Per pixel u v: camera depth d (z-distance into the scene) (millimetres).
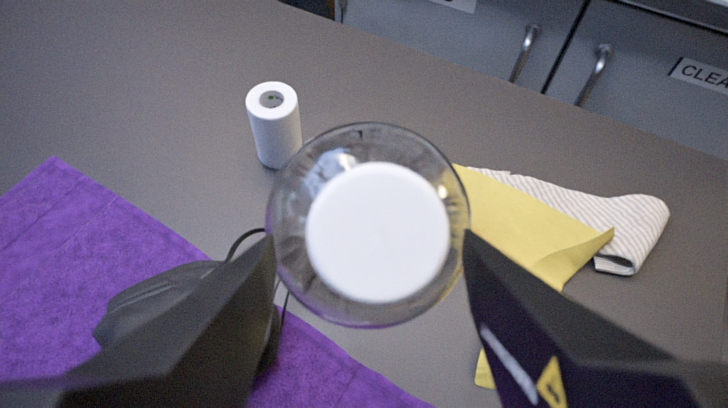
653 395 56
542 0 575
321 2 1028
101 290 386
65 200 428
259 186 451
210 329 86
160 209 433
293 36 562
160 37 551
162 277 355
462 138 493
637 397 58
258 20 574
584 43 596
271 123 402
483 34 646
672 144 502
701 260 431
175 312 88
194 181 450
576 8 566
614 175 477
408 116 505
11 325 368
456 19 645
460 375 369
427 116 506
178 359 75
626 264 419
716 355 386
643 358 72
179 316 87
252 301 106
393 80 532
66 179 440
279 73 529
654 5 494
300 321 381
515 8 598
